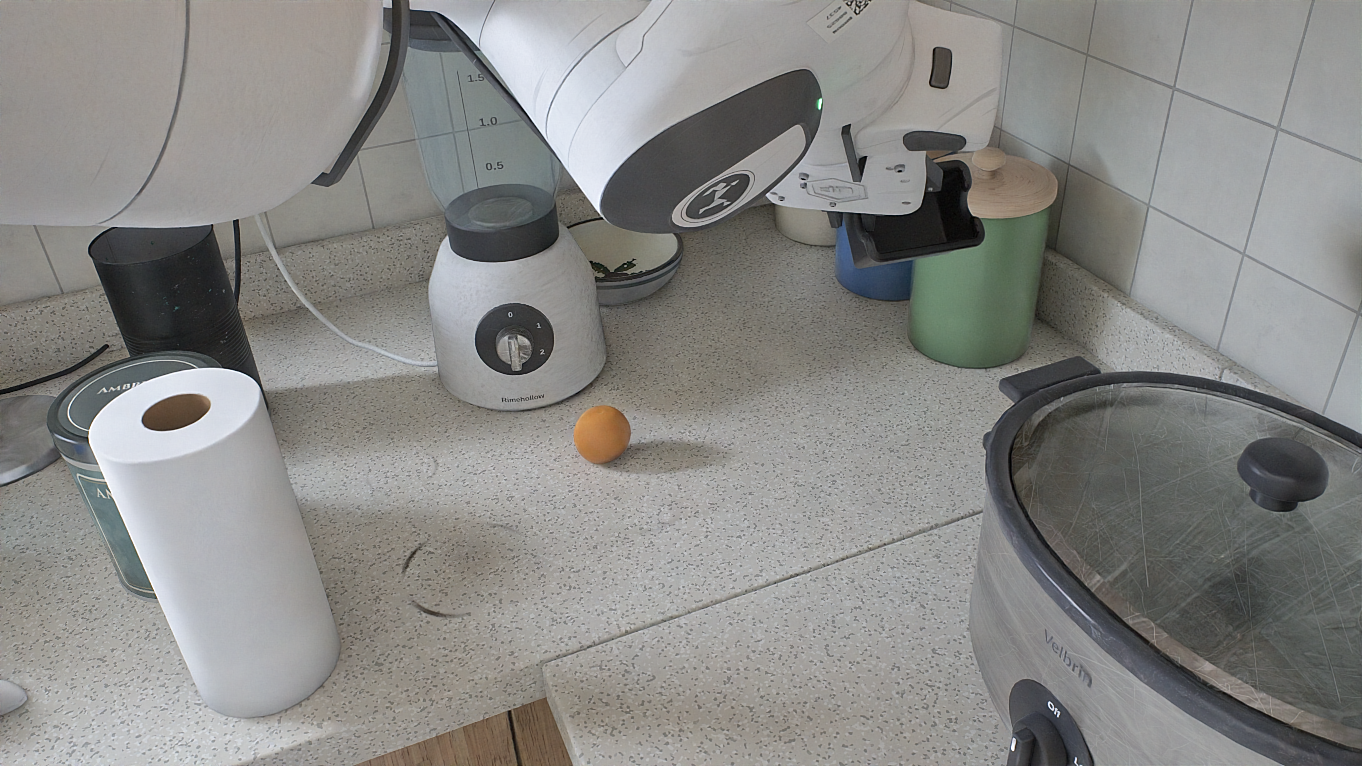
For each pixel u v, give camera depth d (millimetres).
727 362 1090
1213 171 895
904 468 936
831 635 781
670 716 728
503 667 770
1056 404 702
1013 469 652
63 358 1146
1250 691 505
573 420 1018
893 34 473
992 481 643
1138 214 986
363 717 739
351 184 1189
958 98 535
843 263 1186
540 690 789
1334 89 777
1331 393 843
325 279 1216
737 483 930
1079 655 571
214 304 944
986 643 679
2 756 725
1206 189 907
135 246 971
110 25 238
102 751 725
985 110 535
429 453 985
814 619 795
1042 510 616
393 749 760
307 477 964
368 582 848
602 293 1153
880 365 1073
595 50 452
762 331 1137
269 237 1183
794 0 415
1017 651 633
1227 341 927
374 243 1217
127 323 926
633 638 787
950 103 534
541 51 465
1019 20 1069
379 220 1222
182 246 989
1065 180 1066
